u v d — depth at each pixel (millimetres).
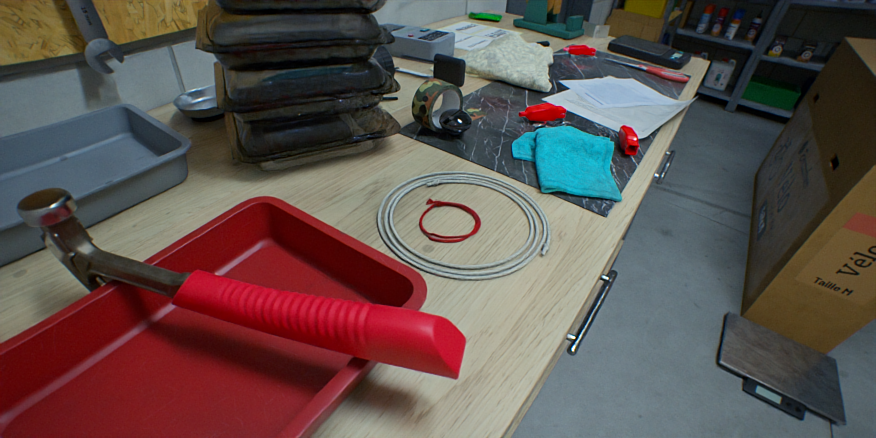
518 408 296
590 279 402
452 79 785
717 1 3245
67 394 278
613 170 568
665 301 1566
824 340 1333
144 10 604
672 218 2005
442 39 890
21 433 255
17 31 501
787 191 1632
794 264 1279
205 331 331
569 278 402
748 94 3162
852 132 1267
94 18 534
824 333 1322
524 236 450
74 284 366
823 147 1451
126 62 628
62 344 281
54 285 363
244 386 295
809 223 1260
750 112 3287
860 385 1278
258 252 409
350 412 289
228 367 306
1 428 257
